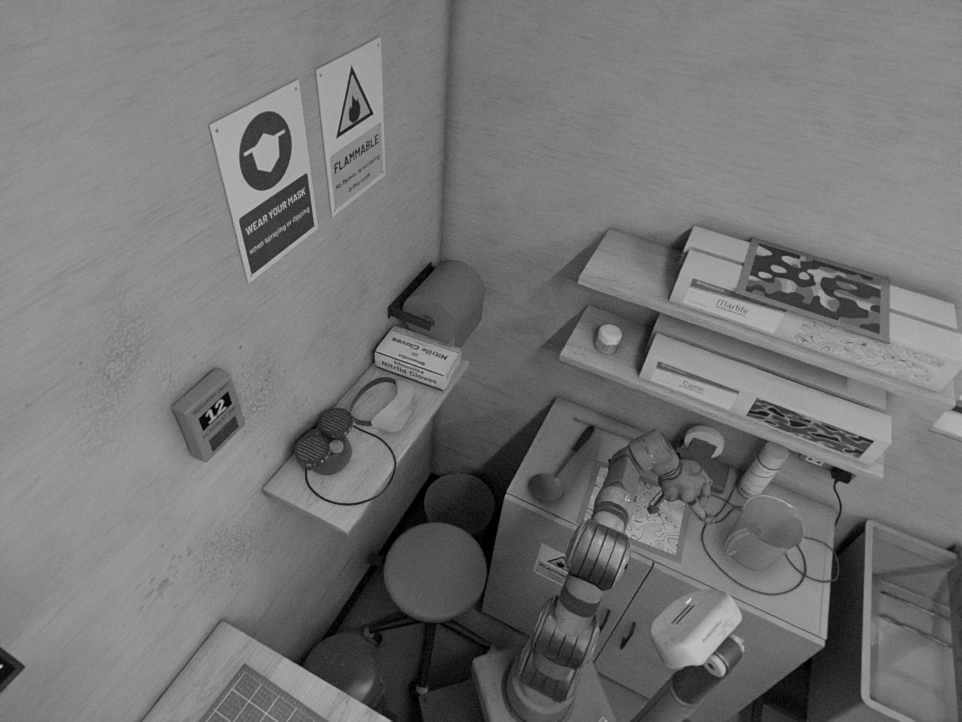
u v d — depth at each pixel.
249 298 1.148
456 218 1.807
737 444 1.875
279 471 1.481
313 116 1.124
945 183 1.216
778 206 1.381
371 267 1.540
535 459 1.903
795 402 1.448
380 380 1.674
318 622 2.154
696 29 1.237
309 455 1.412
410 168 1.536
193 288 1.008
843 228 1.350
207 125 0.913
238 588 1.529
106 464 0.979
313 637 2.165
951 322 1.279
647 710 1.022
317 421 1.582
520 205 1.680
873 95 1.178
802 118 1.253
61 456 0.895
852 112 1.209
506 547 1.983
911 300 1.322
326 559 2.000
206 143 0.923
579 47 1.356
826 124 1.241
